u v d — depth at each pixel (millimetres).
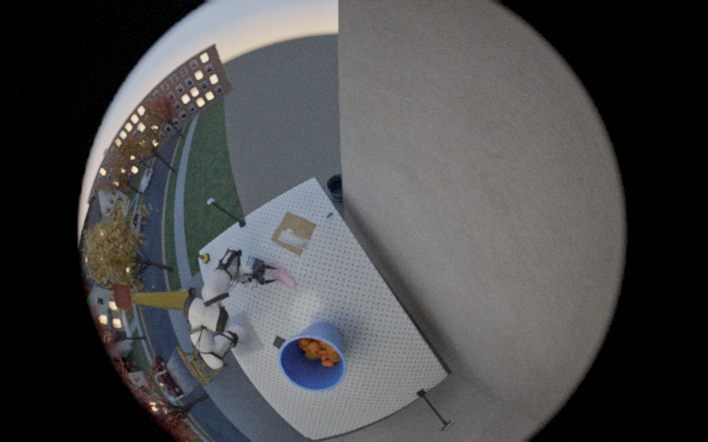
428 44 133
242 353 716
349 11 132
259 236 1014
